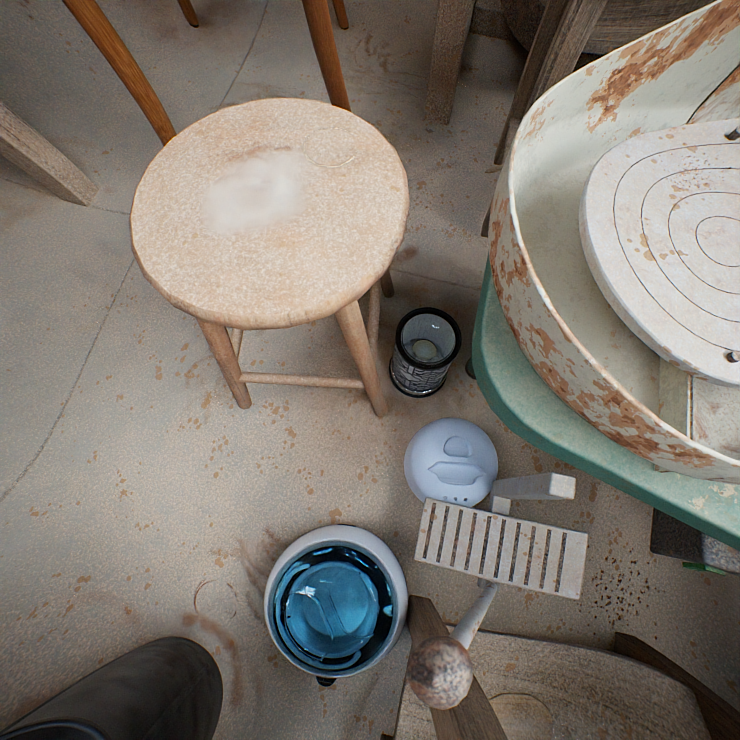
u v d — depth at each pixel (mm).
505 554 582
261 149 433
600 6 493
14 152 817
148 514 723
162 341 827
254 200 411
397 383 796
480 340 435
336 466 769
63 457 744
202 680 584
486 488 653
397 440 790
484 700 323
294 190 417
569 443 401
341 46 1141
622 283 345
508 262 343
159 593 682
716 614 721
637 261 353
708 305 344
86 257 880
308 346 841
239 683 647
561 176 501
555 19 689
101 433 762
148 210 402
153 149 986
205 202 408
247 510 737
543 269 457
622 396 285
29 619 670
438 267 915
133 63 700
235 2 1161
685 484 393
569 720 535
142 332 831
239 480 752
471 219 960
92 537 704
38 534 703
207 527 723
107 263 878
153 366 810
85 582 682
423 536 625
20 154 815
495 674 546
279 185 417
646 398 415
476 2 1139
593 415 332
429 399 819
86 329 827
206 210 405
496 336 433
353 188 421
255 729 632
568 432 404
